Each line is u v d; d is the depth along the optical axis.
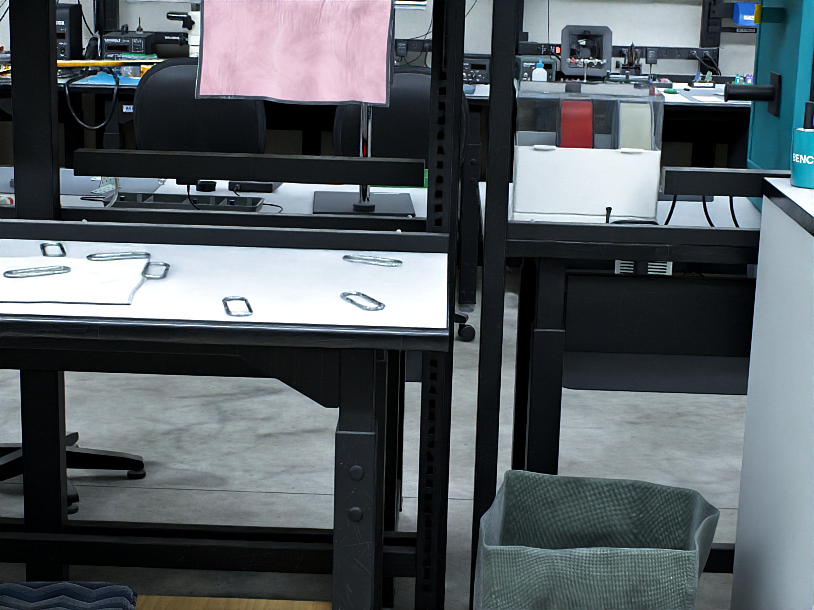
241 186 3.339
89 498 3.750
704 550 2.627
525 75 5.911
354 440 2.337
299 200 3.257
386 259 2.675
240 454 4.092
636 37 6.259
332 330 2.233
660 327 2.987
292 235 2.761
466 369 4.947
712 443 4.290
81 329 2.240
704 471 4.063
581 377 4.884
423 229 2.904
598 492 2.765
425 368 2.838
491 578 2.468
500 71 2.785
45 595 2.815
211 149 4.967
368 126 3.054
